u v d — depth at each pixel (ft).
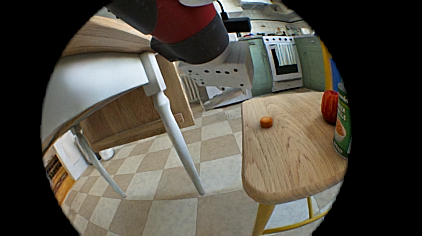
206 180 2.487
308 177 0.395
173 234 1.591
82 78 0.455
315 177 0.370
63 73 0.310
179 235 1.558
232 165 2.618
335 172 0.302
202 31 0.349
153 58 1.254
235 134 3.617
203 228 1.591
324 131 0.550
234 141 3.342
